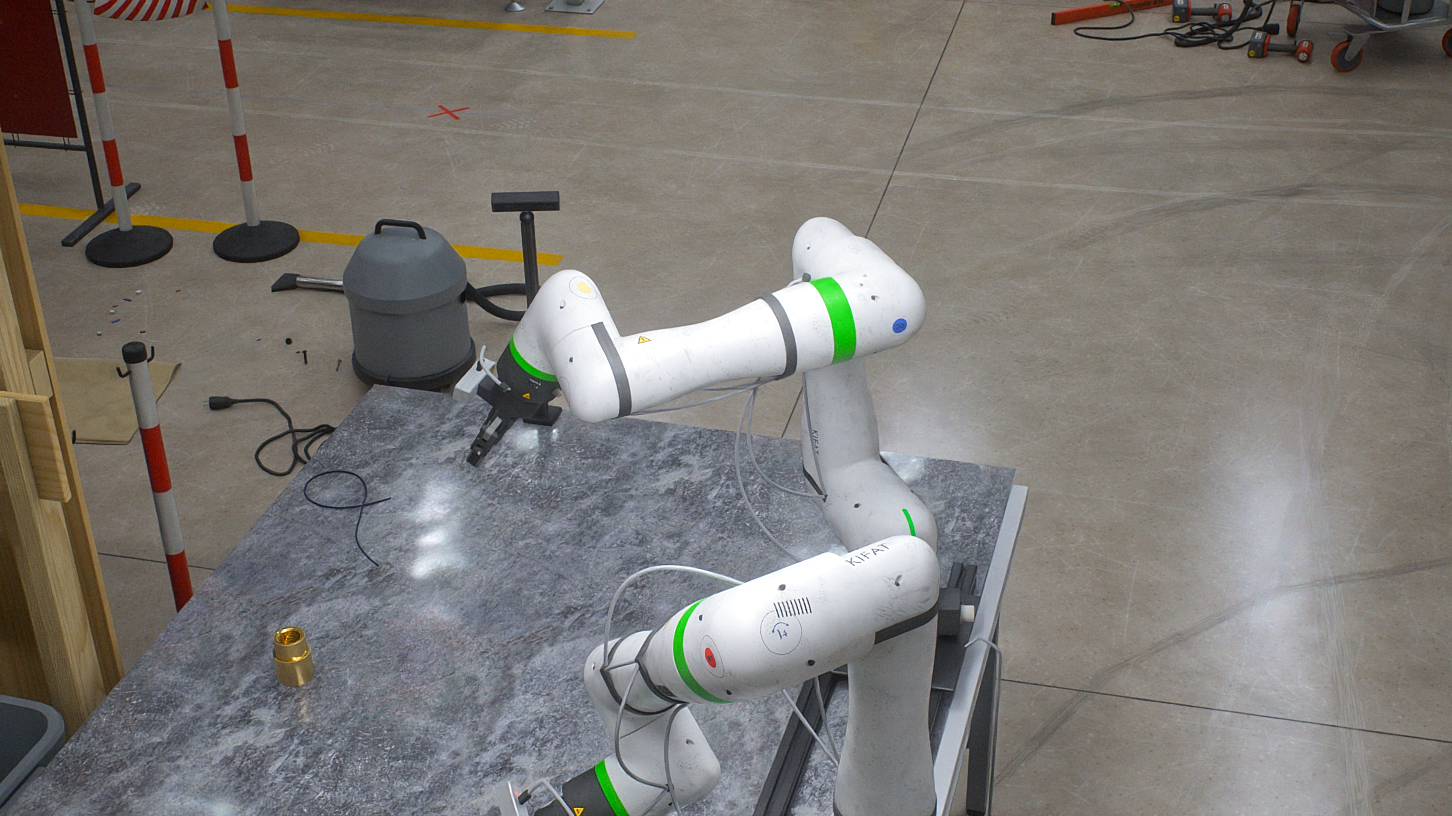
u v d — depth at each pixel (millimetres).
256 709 3029
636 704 2390
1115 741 4159
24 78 6373
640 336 2650
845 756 2314
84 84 7657
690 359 2644
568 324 2650
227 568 3359
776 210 6502
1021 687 4322
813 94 7388
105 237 6326
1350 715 4215
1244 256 6128
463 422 3762
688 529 3429
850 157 6868
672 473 3587
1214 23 7900
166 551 4157
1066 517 4895
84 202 6688
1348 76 7420
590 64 7718
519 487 3559
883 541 2190
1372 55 7605
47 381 3330
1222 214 6396
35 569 3303
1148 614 4541
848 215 6456
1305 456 5114
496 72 7666
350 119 7280
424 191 6701
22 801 2859
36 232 6488
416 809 2825
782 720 2977
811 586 2099
